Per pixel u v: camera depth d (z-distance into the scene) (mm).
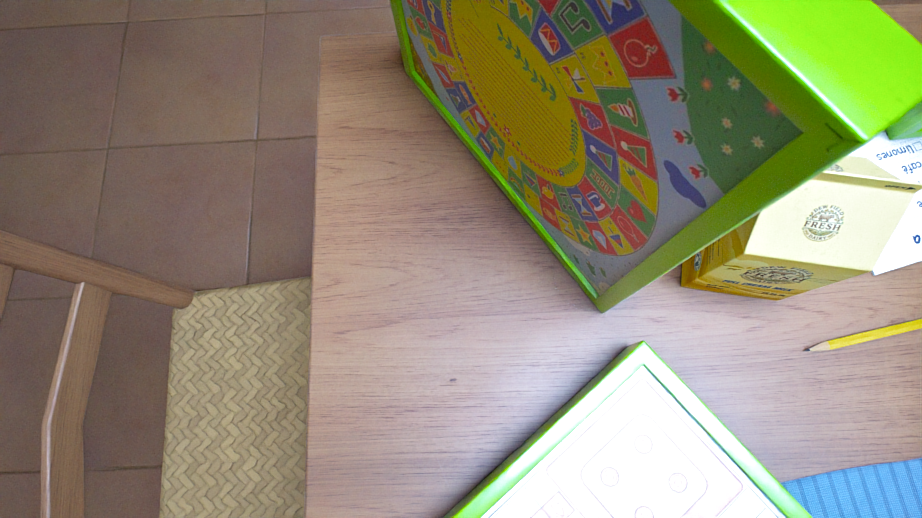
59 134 1331
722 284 389
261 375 713
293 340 725
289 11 1413
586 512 346
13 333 1197
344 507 380
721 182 197
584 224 341
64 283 1226
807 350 397
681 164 211
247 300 741
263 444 689
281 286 746
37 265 515
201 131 1323
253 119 1328
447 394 400
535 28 244
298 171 1286
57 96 1361
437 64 398
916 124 415
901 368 396
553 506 347
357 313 418
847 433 385
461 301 418
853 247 307
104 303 606
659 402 363
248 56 1378
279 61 1371
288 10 1413
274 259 1228
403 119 463
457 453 388
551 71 256
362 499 382
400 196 444
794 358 400
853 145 135
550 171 335
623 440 357
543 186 363
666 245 254
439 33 354
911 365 396
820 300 411
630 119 223
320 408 399
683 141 201
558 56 242
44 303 1214
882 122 133
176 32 1404
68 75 1377
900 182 280
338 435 394
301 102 1337
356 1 1415
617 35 196
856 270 315
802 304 411
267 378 712
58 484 529
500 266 425
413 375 404
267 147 1306
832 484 374
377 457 389
